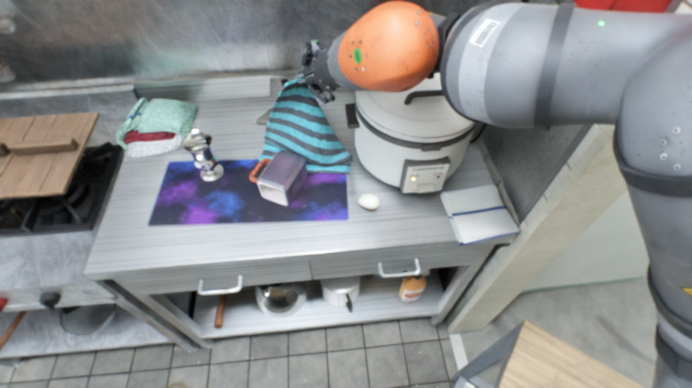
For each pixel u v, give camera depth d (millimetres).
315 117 877
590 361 784
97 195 951
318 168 966
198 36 990
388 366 1417
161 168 971
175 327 1257
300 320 1353
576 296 1590
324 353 1445
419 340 1477
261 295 1309
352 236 852
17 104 1062
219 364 1415
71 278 829
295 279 950
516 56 353
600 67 342
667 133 239
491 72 371
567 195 694
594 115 372
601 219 1078
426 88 790
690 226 254
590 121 382
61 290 845
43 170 826
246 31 993
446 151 809
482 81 382
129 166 974
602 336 1488
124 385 1367
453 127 760
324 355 1440
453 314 1428
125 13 919
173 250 826
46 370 1392
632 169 267
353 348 1457
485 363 1075
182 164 976
